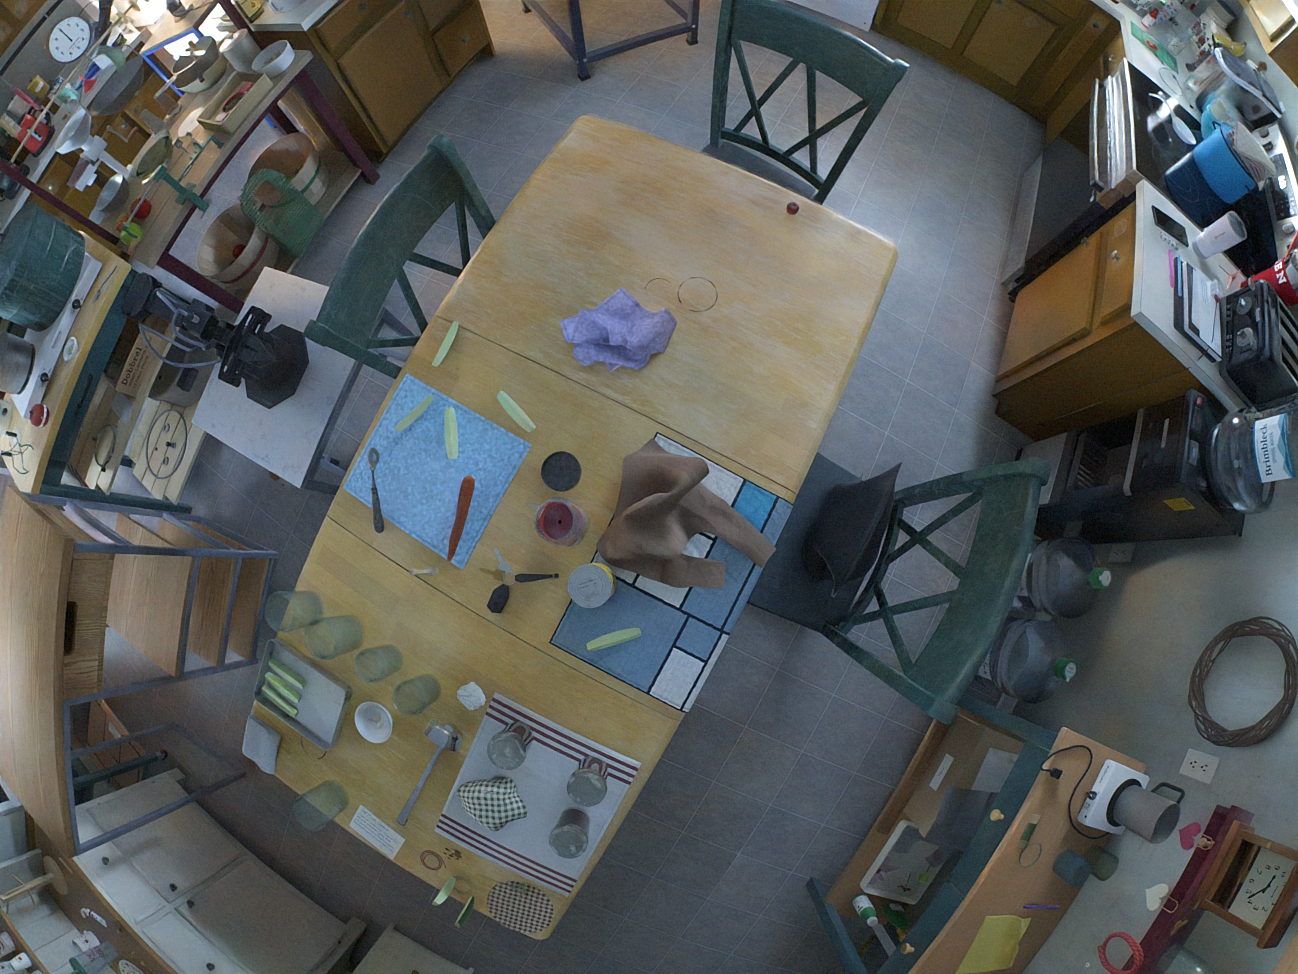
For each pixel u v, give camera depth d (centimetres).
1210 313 89.0
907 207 194.7
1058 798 91.6
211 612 149.3
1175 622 105.6
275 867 159.4
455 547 100.5
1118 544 144.1
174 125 117.5
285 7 107.0
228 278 163.2
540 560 101.9
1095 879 85.6
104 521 179.0
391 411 105.4
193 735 166.7
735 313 108.1
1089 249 127.4
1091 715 122.5
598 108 201.5
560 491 102.9
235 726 168.0
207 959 90.7
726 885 161.5
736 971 155.5
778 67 205.4
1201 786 71.5
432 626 100.2
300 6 109.6
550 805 95.3
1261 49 78.1
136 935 77.0
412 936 156.9
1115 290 108.2
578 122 115.3
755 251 110.0
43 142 107.7
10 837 68.2
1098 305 118.3
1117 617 131.2
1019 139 202.2
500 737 87.7
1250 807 54.8
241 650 166.1
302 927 133.2
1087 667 134.7
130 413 134.0
